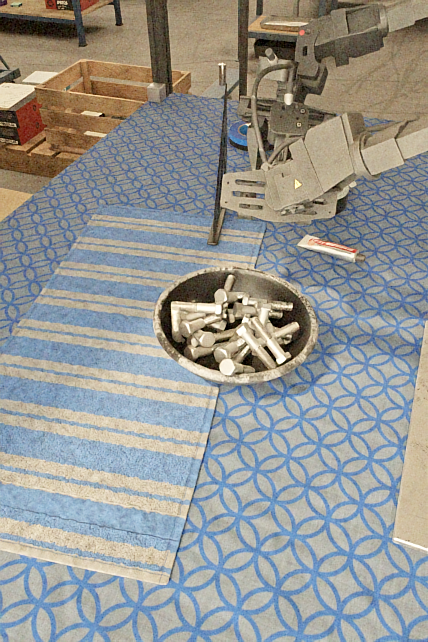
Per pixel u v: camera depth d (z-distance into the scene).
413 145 0.500
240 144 1.235
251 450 0.656
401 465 0.638
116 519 0.590
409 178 1.133
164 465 0.638
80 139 2.634
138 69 2.742
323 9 3.647
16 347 0.784
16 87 2.894
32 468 0.638
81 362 0.760
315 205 0.719
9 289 0.888
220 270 0.804
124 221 1.024
